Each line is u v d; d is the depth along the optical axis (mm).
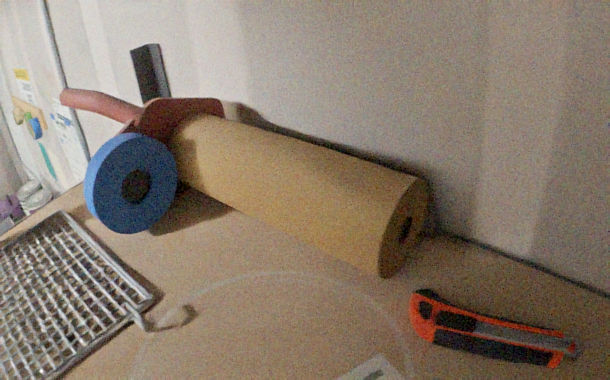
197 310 372
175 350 335
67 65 947
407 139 403
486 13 278
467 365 287
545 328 278
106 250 459
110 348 339
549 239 339
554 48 252
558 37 245
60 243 480
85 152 1132
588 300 307
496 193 360
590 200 289
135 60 615
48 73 1108
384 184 338
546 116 287
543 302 320
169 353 333
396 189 331
